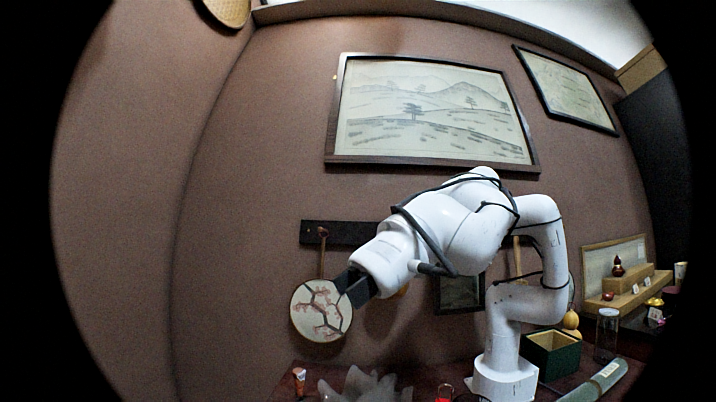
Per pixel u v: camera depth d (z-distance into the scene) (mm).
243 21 702
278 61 738
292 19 852
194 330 426
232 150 605
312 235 506
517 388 223
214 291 468
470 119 626
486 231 159
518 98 681
